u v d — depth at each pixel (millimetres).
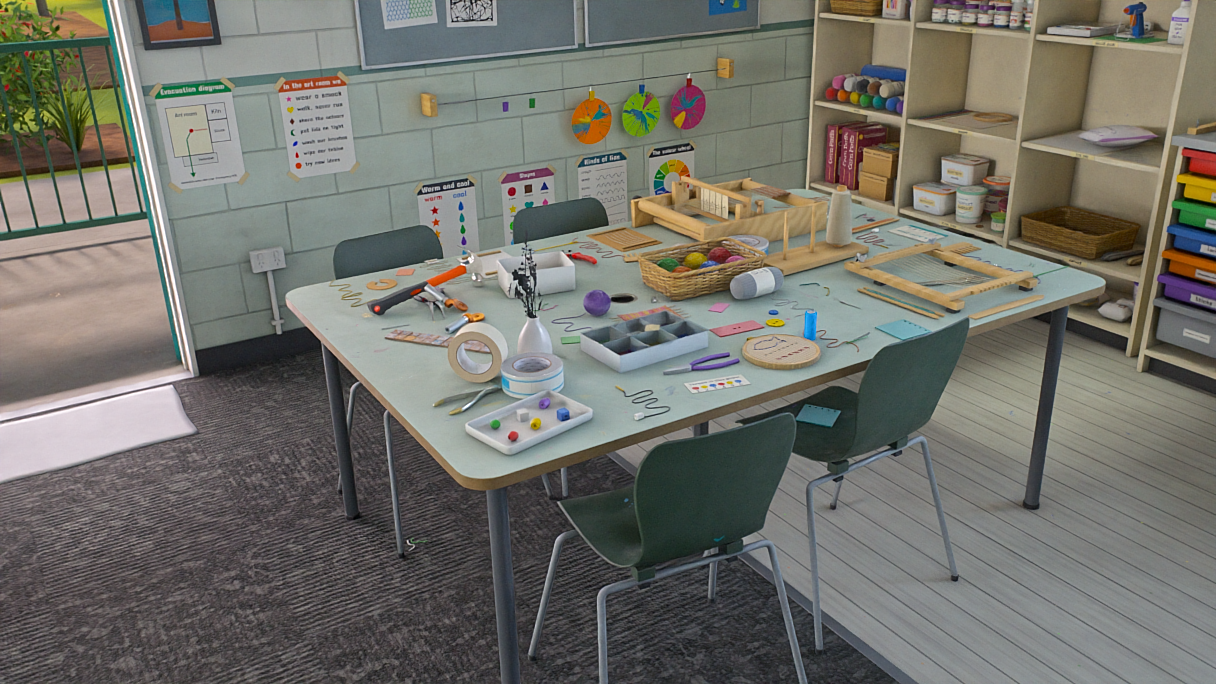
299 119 3842
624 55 4477
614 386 2182
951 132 4735
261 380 3888
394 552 2835
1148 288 3809
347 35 3838
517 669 2115
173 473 3265
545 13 4209
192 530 2964
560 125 4421
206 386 3851
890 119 4643
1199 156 3406
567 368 2271
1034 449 2896
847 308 2559
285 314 4049
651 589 2655
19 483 3235
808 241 3060
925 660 2391
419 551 2837
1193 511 2934
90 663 2457
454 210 4285
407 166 4119
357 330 2504
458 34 4045
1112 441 3309
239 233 3859
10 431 3553
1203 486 3054
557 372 2148
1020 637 2458
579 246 3070
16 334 4370
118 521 3019
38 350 4206
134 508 3081
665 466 1834
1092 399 3581
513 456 1917
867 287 2672
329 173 3963
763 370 2237
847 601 2593
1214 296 3466
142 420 3603
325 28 3789
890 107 4682
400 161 4097
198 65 3607
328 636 2519
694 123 4715
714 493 1927
